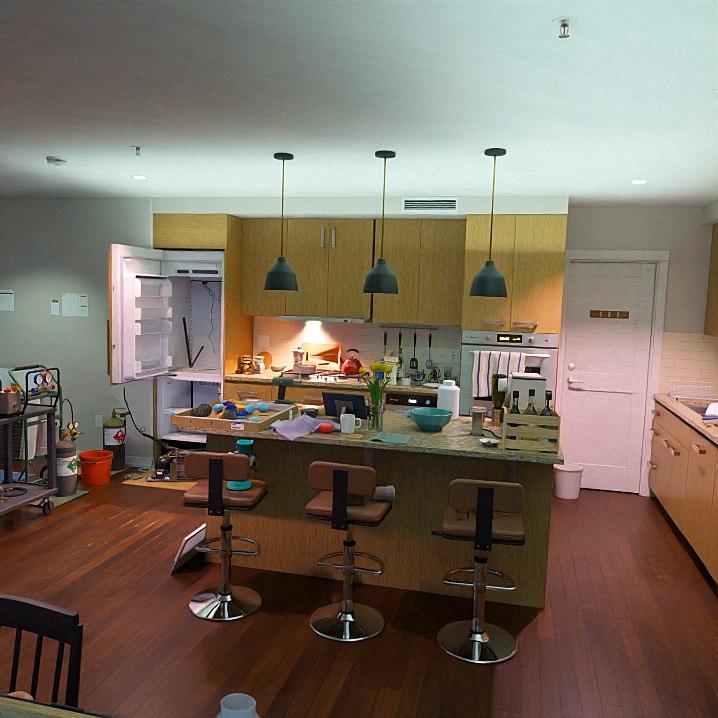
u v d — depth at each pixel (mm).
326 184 4873
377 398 3625
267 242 6020
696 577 4029
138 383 6055
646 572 4080
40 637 1641
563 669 2977
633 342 5648
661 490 5173
